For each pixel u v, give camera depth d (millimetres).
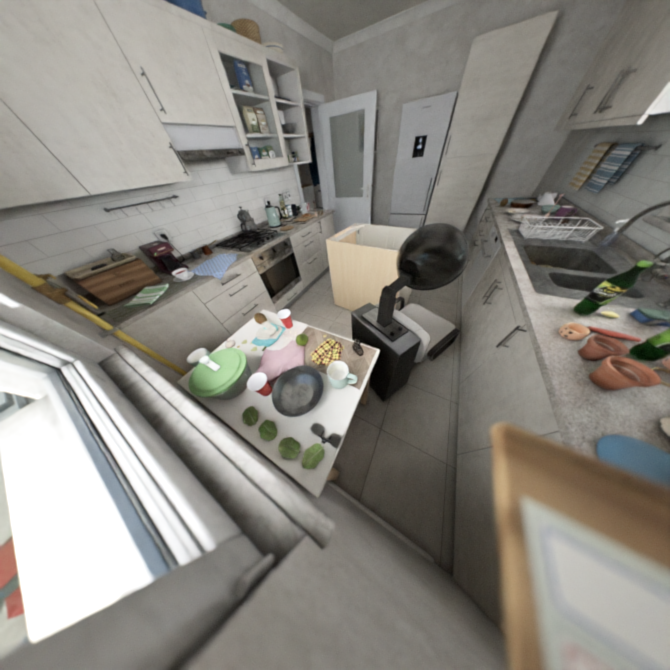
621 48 1118
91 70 838
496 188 2558
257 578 211
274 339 957
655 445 412
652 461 372
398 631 213
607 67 1194
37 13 709
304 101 2262
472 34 1884
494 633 435
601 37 1619
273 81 1837
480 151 2053
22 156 759
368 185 2879
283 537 289
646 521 98
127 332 1031
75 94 821
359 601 219
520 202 1855
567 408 482
